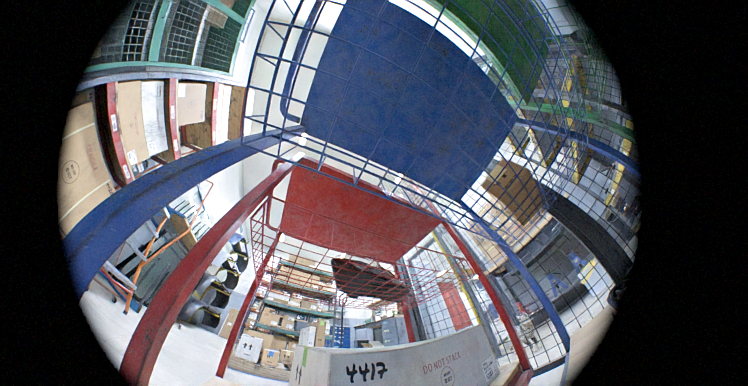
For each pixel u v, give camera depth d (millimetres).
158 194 65
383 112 433
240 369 542
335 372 127
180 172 85
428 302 2321
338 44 317
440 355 181
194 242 1338
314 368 162
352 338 2987
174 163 86
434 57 320
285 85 363
